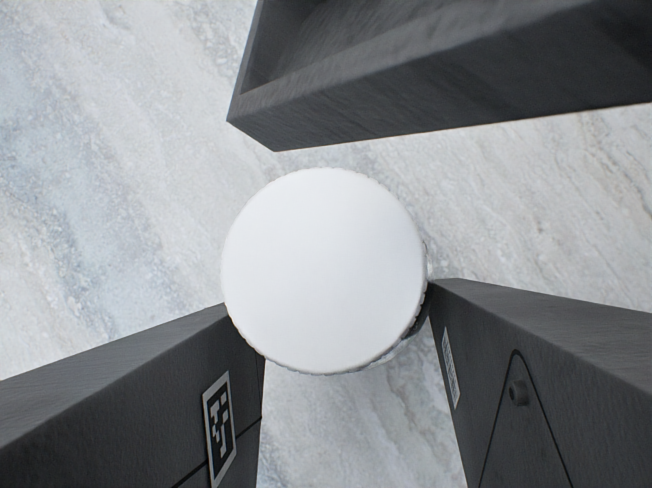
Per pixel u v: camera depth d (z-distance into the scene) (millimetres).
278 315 68
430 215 152
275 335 68
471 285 90
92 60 171
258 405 98
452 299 82
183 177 163
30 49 175
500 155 152
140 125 167
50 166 169
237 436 80
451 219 151
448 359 90
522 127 152
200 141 164
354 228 68
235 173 161
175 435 55
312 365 67
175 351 58
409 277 67
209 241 160
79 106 170
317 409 150
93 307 162
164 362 54
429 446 145
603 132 149
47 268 165
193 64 167
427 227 152
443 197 152
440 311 96
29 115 172
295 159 159
